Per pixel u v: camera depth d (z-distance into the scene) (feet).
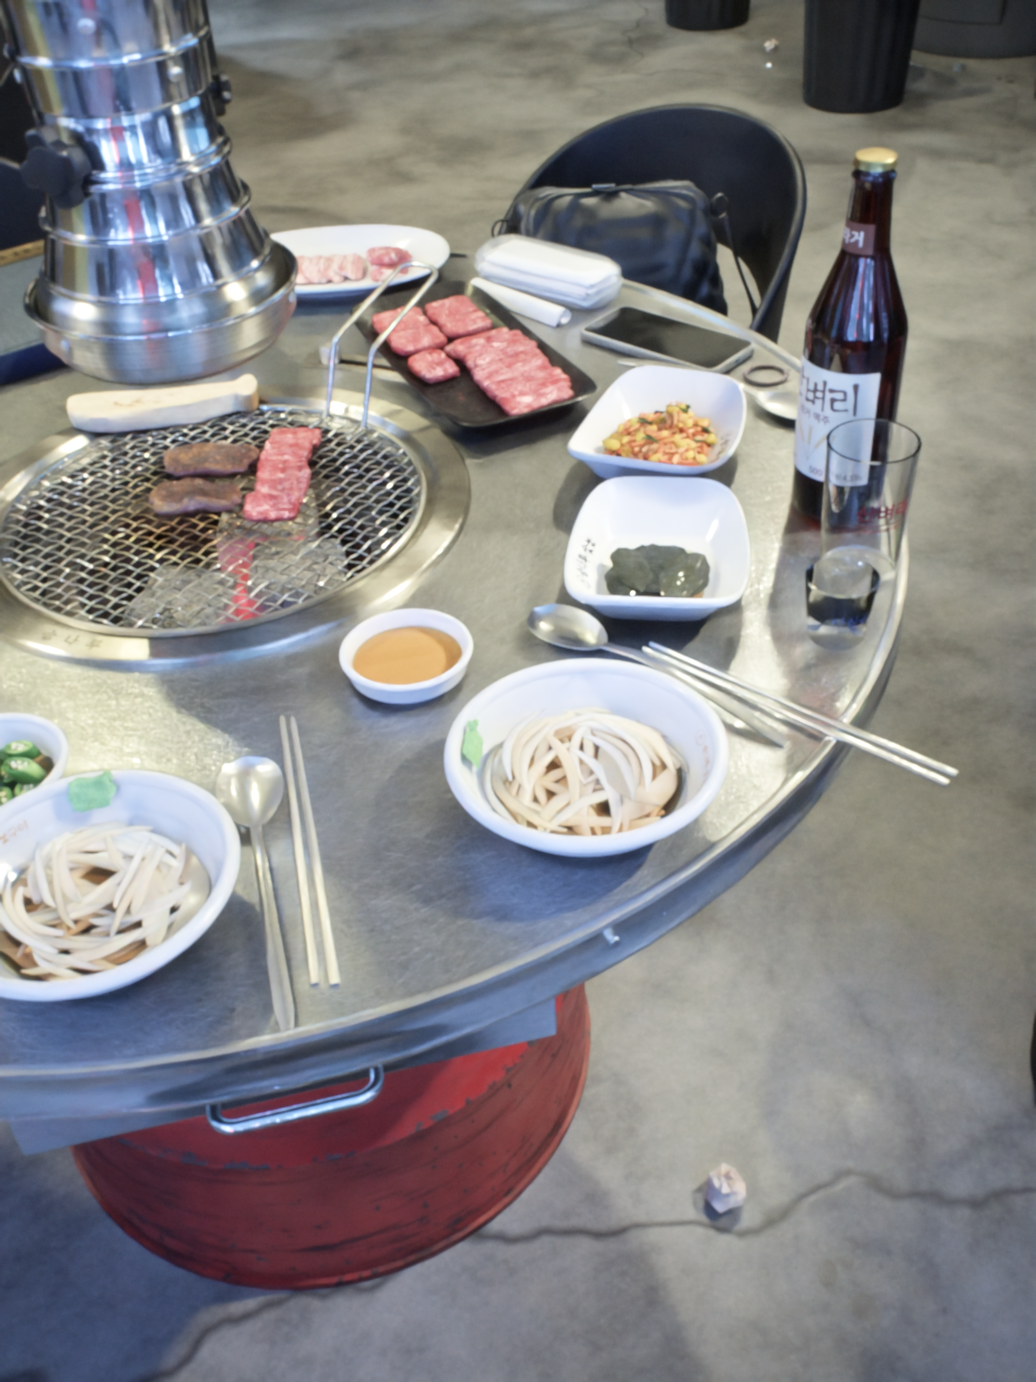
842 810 5.940
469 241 11.212
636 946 2.582
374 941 2.500
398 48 15.875
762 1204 4.545
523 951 2.463
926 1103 4.807
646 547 3.345
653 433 3.638
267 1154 3.939
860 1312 4.253
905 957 5.306
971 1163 4.621
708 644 3.130
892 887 5.585
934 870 5.645
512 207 6.306
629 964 5.350
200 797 2.602
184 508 3.642
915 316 9.684
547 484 3.713
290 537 3.556
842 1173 4.617
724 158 6.199
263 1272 4.367
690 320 4.462
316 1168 4.010
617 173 6.408
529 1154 4.574
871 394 3.234
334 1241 4.263
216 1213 4.179
